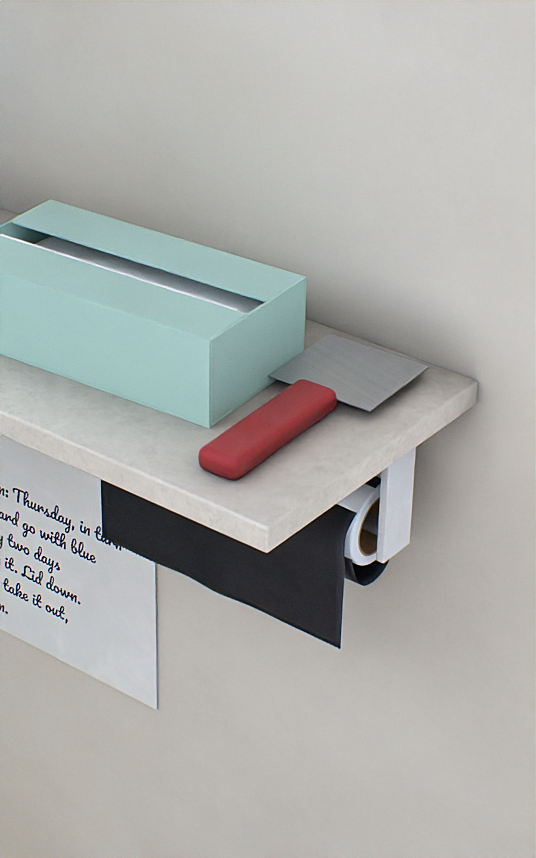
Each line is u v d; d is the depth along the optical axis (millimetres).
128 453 1151
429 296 1234
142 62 1308
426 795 1420
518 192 1160
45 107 1383
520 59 1123
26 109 1396
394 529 1229
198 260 1242
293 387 1191
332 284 1281
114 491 1342
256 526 1089
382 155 1213
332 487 1128
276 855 1558
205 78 1278
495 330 1212
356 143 1222
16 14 1364
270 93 1249
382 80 1190
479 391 1239
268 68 1242
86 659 1609
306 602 1266
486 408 1241
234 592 1305
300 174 1260
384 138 1206
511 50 1124
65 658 1626
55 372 1233
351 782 1466
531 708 1320
